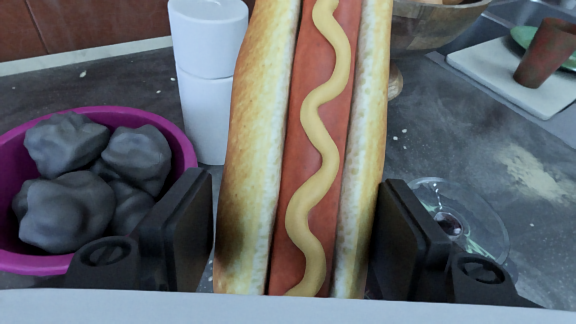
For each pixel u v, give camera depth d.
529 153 0.470
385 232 0.101
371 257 0.115
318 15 0.094
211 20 0.248
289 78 0.101
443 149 0.445
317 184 0.093
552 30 0.517
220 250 0.106
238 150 0.103
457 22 0.365
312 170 0.097
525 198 0.402
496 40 0.729
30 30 0.409
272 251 0.100
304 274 0.092
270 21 0.101
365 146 0.101
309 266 0.092
